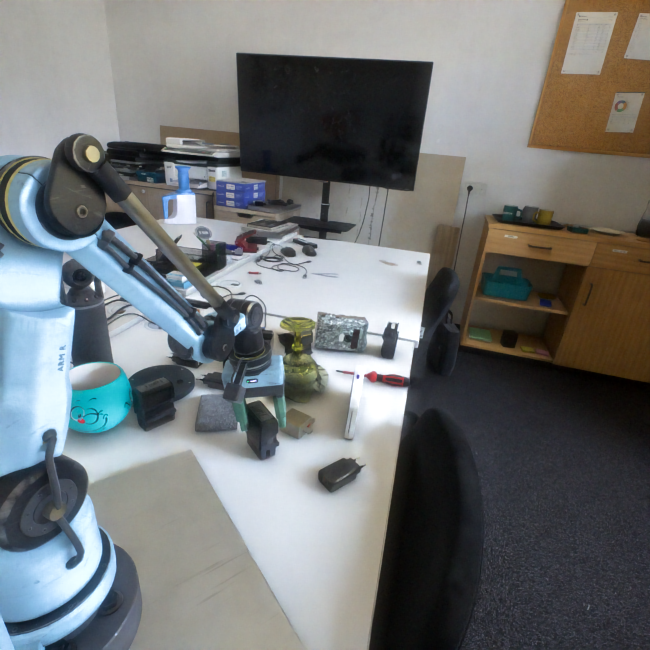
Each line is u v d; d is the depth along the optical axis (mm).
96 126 3153
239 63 2490
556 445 2006
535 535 1513
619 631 1224
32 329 314
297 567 554
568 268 2725
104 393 712
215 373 932
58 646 384
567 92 2438
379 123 2417
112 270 369
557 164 2599
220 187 2678
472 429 2066
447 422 733
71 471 359
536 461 1887
